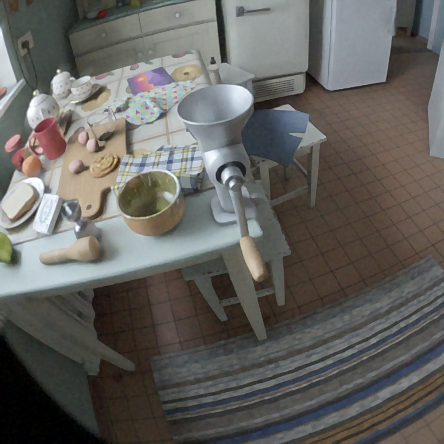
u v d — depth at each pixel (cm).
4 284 35.9
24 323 49.1
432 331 101.3
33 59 99.6
